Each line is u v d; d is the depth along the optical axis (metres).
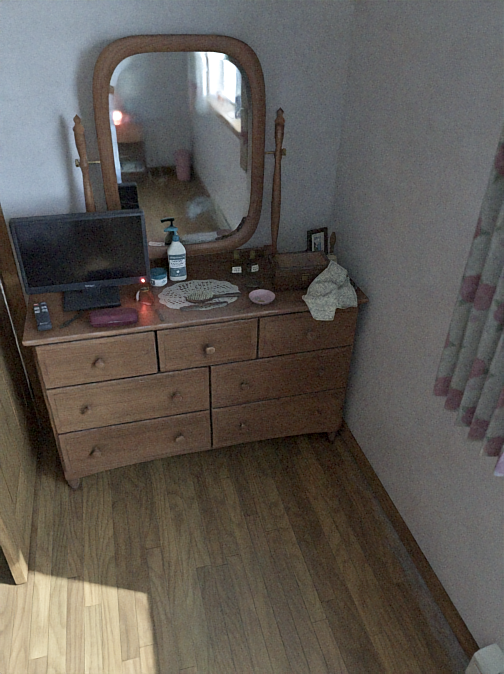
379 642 1.761
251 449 2.465
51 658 1.699
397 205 1.803
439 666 1.703
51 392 1.911
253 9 1.830
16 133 1.847
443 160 1.528
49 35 1.719
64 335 1.790
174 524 2.121
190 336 1.933
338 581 1.935
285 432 2.347
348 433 2.460
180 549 2.030
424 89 1.571
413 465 1.931
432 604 1.871
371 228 2.005
